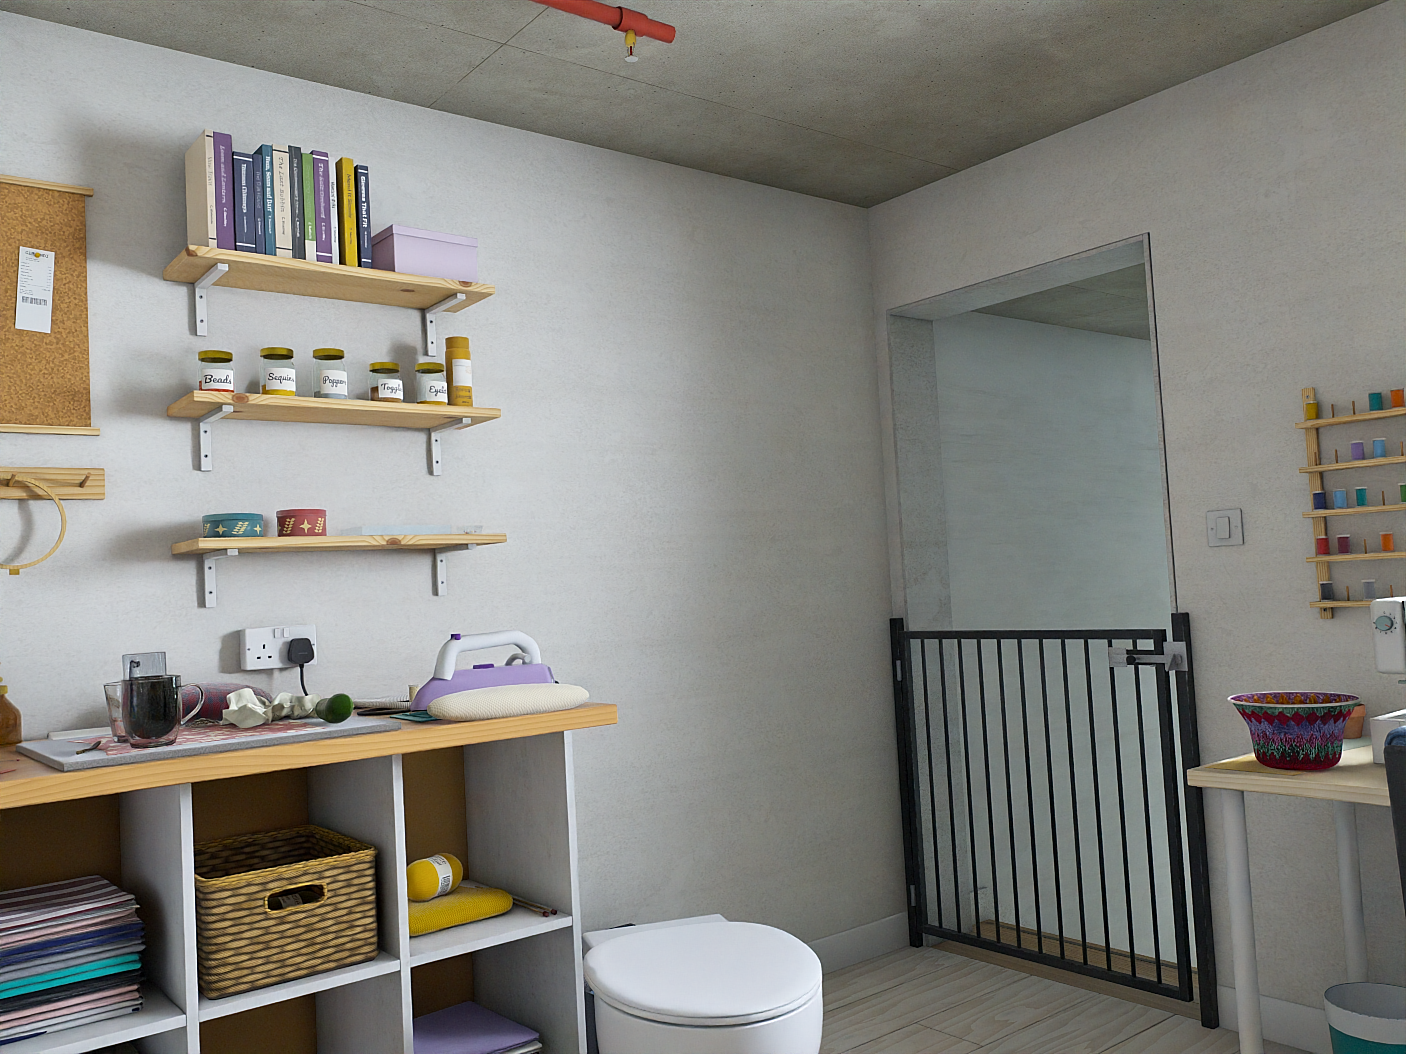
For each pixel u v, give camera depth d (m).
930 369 3.722
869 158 3.251
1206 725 2.825
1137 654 2.928
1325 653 2.604
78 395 2.243
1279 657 2.684
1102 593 4.336
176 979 1.914
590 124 2.911
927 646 3.615
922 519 3.645
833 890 3.383
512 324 2.861
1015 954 3.231
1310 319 2.621
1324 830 2.610
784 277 3.444
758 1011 1.653
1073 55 2.669
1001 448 4.024
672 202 3.202
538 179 2.938
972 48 2.605
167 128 2.392
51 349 2.220
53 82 2.266
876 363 3.664
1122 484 4.472
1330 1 2.476
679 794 3.068
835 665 3.455
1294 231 2.647
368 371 2.621
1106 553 4.371
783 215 3.460
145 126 2.365
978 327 3.995
